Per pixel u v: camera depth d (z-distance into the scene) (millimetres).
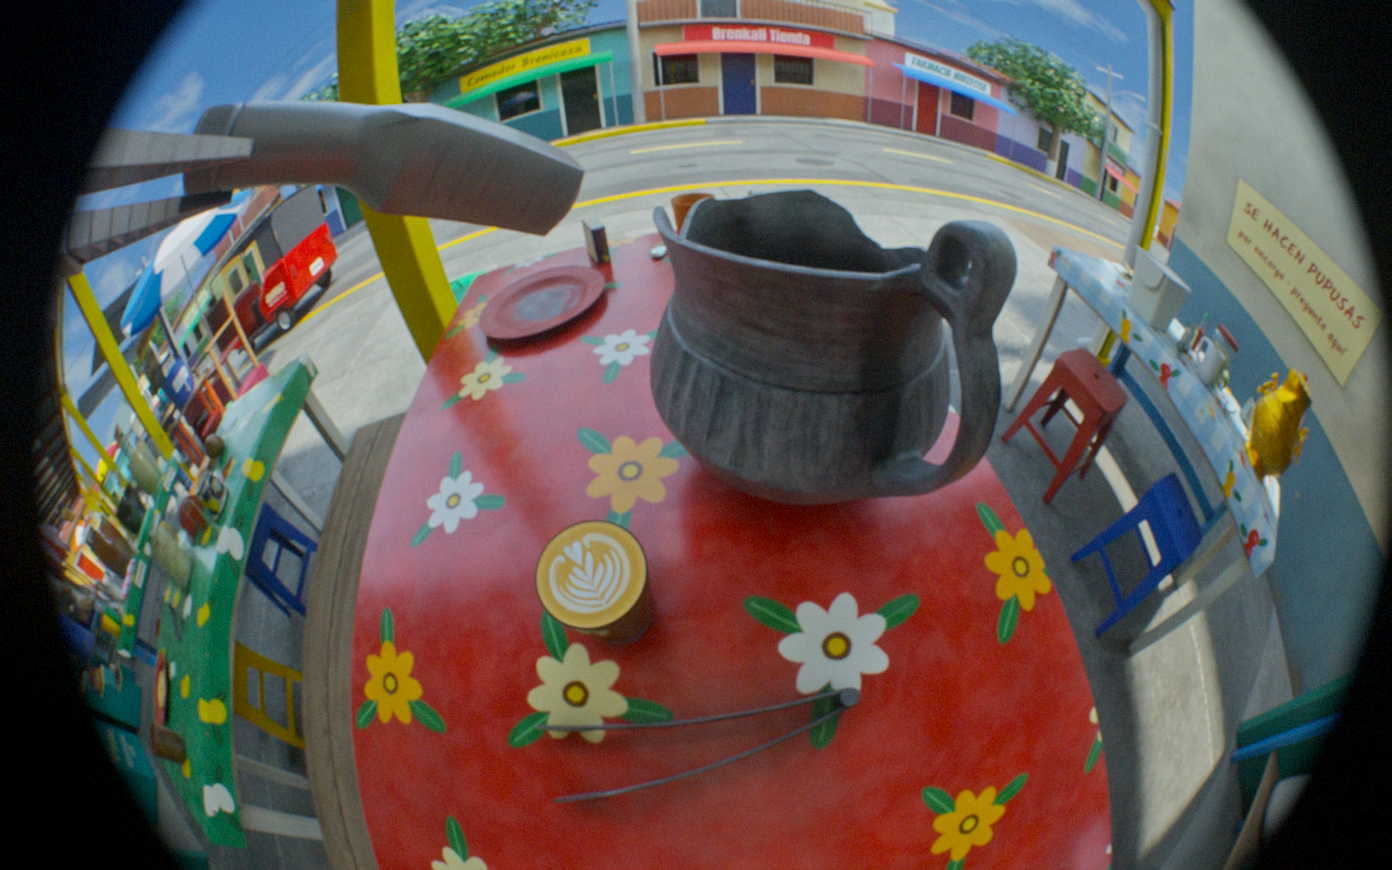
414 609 290
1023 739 189
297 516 1172
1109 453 1239
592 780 210
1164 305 559
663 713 248
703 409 250
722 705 252
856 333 192
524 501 372
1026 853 103
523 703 246
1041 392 1102
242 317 2448
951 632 269
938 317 209
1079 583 907
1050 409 1305
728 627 292
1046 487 1173
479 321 573
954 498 352
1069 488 1156
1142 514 661
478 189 127
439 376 516
